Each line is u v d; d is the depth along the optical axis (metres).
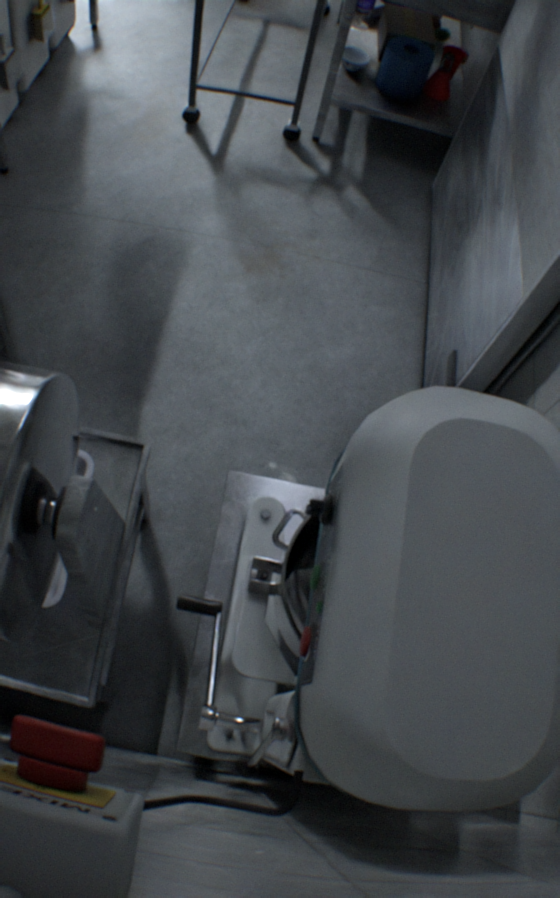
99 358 1.985
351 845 0.707
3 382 0.845
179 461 1.905
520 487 0.696
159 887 0.394
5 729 1.333
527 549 0.671
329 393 2.051
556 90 1.274
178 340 2.044
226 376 2.022
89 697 1.217
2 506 0.770
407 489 0.676
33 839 0.254
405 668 0.610
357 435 0.755
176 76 2.507
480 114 1.877
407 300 2.224
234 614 1.281
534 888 0.495
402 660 0.612
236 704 1.218
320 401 2.037
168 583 1.777
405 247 2.310
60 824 0.259
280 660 1.084
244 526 1.409
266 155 2.386
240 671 1.069
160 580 1.777
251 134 2.421
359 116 2.551
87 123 2.343
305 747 0.720
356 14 2.504
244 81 2.544
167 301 2.089
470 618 0.636
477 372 1.634
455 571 0.651
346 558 0.677
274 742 0.966
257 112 2.475
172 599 1.763
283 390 2.032
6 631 0.858
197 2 1.870
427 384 2.025
